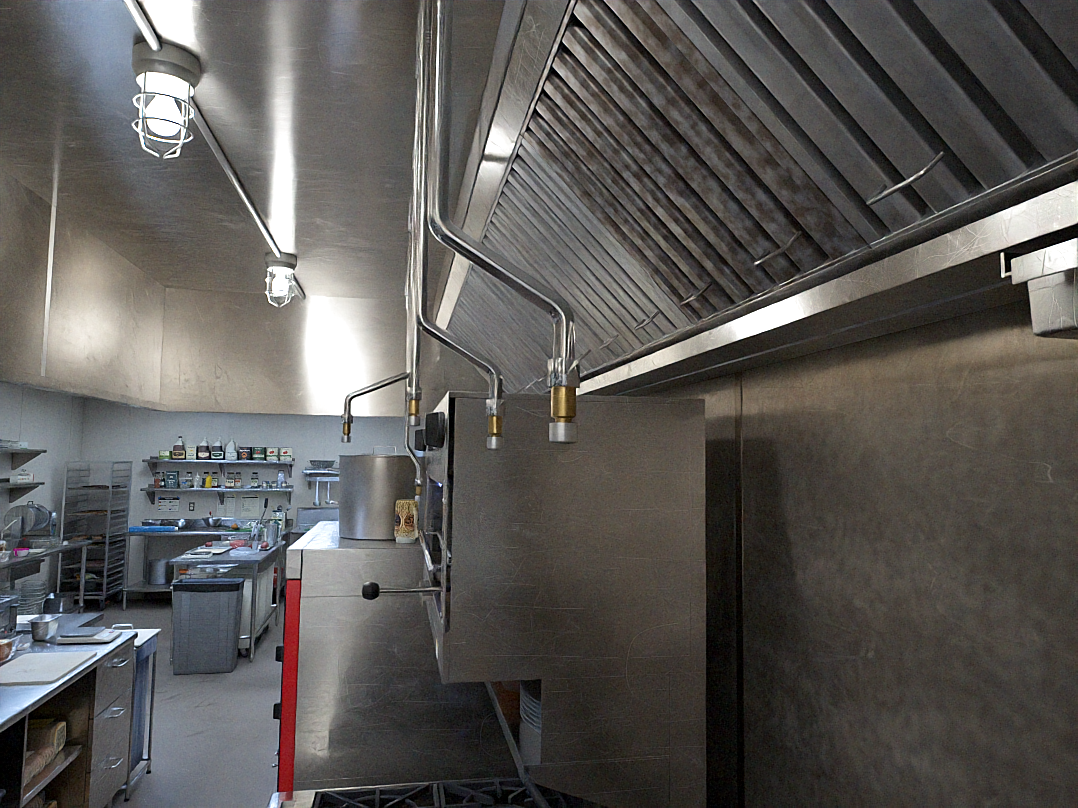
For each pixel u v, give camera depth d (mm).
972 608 872
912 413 983
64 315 2227
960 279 744
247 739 4736
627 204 1174
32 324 2035
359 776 2145
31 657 3267
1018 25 552
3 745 2725
